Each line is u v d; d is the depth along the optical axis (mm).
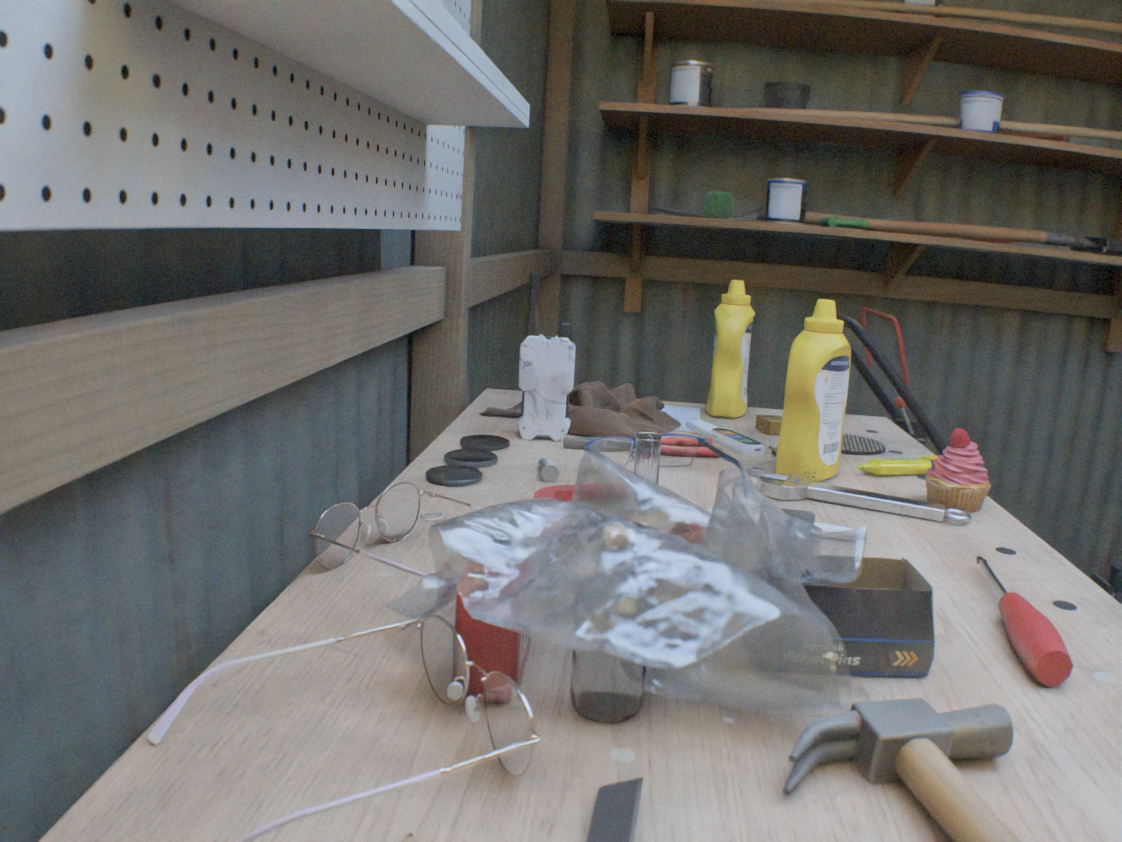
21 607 441
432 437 1221
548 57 2450
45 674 458
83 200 308
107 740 522
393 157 713
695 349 2633
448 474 847
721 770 401
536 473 895
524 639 470
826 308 894
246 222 453
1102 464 2572
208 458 660
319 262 857
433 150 846
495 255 1774
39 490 365
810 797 380
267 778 373
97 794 346
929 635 489
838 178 2480
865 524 780
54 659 462
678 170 2531
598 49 2485
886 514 813
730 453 1021
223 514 680
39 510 444
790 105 2273
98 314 466
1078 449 2579
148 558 552
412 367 1203
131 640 544
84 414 397
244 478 698
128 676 545
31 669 450
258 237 706
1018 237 2121
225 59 407
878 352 1774
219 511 677
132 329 434
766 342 2611
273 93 468
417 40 432
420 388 1208
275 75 467
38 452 363
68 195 298
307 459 845
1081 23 1986
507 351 2178
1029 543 742
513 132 1991
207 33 385
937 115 2414
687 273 2542
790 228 2101
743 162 2508
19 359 345
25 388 351
